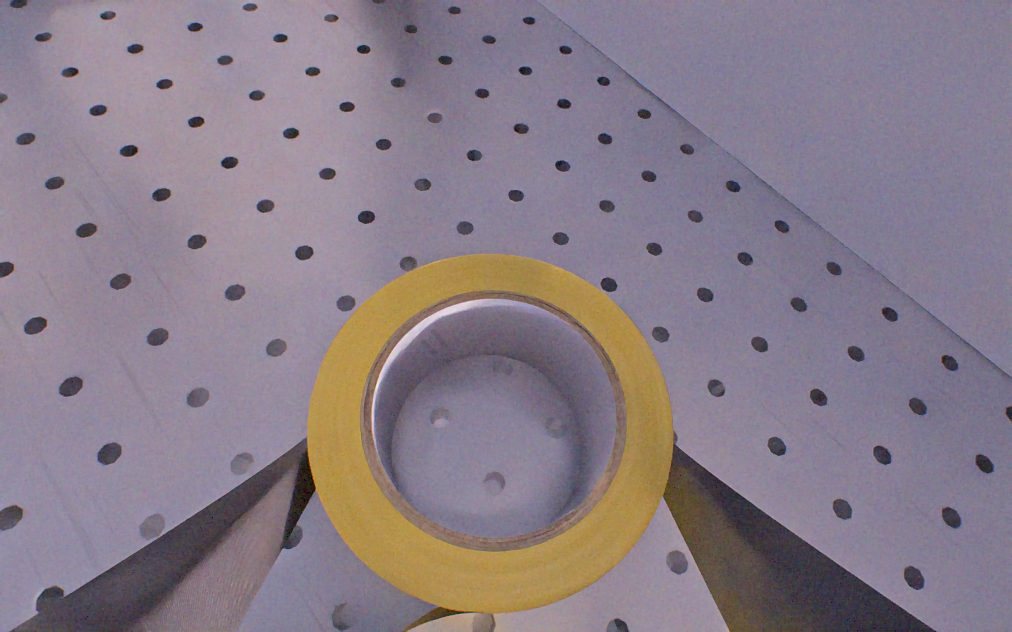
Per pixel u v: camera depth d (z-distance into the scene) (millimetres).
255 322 164
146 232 174
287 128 201
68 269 165
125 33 214
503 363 171
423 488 147
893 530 156
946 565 153
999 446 172
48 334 155
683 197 207
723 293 188
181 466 143
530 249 188
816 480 161
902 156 170
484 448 154
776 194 213
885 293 196
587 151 212
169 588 70
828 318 188
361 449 113
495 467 152
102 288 164
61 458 141
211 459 145
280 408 153
